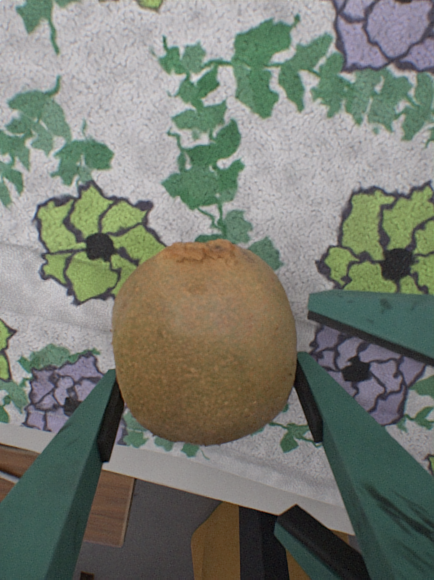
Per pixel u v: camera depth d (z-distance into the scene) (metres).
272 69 0.116
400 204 0.127
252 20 0.112
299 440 0.154
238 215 0.129
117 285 0.137
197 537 1.102
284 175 0.125
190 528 1.144
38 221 0.131
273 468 0.159
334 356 0.143
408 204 0.126
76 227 0.131
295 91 0.117
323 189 0.126
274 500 0.167
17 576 0.069
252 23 0.113
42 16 0.113
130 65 0.117
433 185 0.125
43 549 0.074
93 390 0.120
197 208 0.129
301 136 0.121
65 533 0.079
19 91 0.119
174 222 0.130
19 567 0.071
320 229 0.130
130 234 0.132
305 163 0.123
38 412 0.154
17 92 0.119
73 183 0.127
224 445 0.156
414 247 0.131
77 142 0.123
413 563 0.066
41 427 0.156
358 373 0.145
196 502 1.115
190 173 0.125
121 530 0.558
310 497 0.163
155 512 1.130
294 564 0.887
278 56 0.115
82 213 0.130
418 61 0.114
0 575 0.070
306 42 0.114
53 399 0.152
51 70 0.117
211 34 0.114
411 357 0.071
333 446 0.094
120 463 0.163
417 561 0.066
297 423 0.152
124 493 0.538
